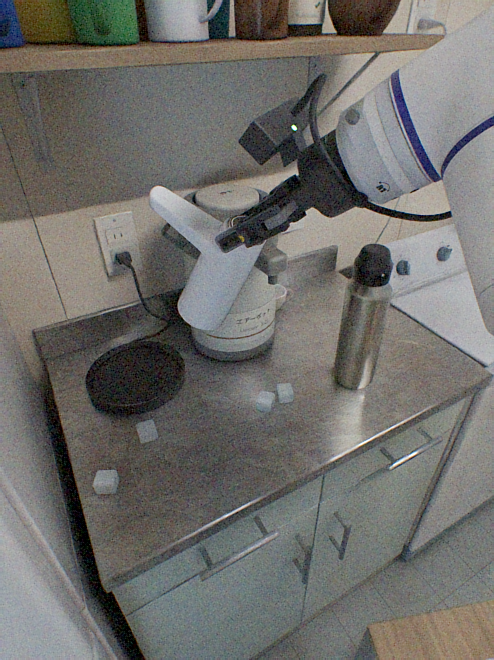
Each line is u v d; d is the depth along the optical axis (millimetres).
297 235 1014
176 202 484
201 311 552
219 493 599
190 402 742
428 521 1162
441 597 1253
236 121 792
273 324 840
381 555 1176
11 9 457
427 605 1236
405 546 1286
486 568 1317
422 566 1323
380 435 682
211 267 504
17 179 666
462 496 1204
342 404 734
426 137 327
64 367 820
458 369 804
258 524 668
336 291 1037
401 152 341
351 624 1199
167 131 740
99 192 737
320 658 1137
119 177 740
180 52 491
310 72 810
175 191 804
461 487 1146
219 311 555
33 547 371
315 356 839
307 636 1177
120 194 757
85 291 820
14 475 392
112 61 463
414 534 1217
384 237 1176
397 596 1255
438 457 977
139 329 912
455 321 964
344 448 659
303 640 1170
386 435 693
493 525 1426
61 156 679
